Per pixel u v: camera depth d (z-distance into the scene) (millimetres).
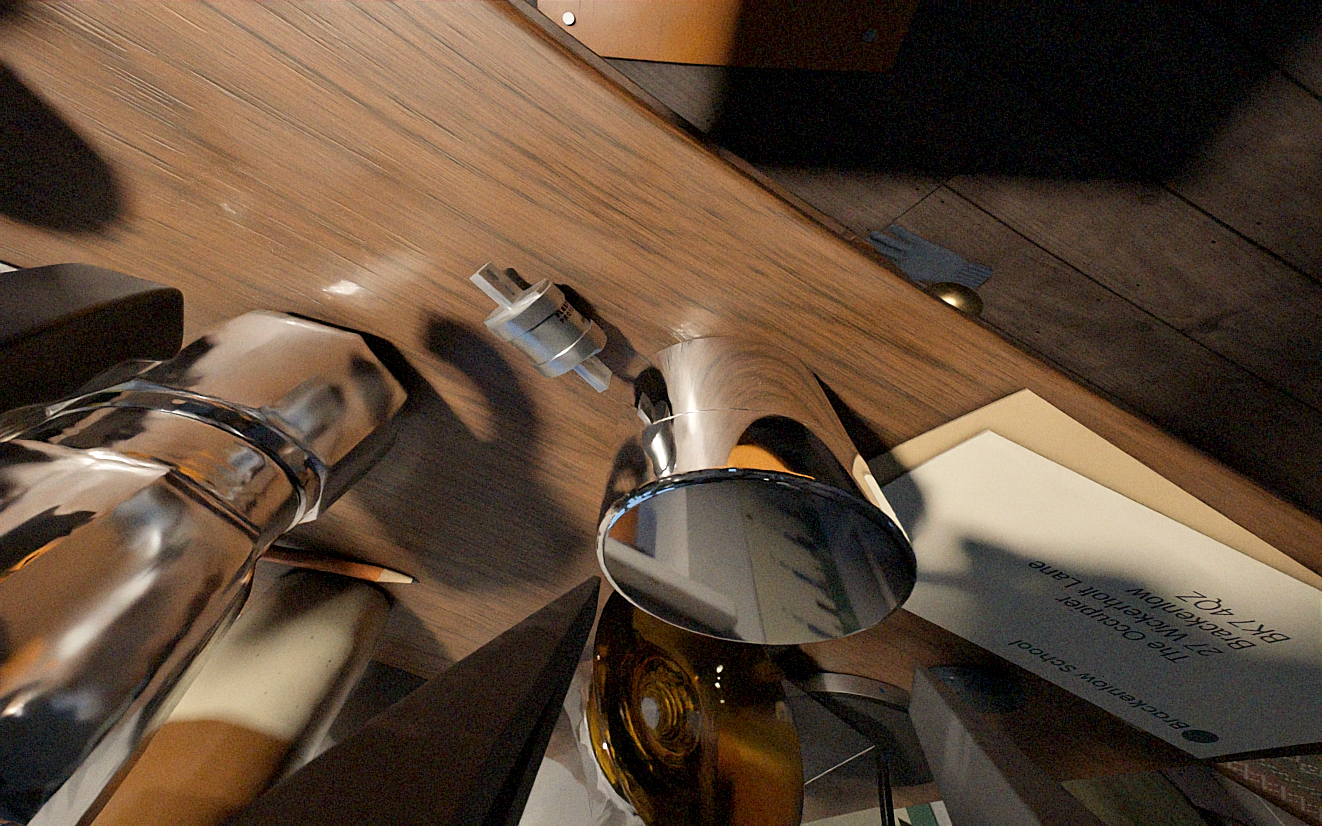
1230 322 974
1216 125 817
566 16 790
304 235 181
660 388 163
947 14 768
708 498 122
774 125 860
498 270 169
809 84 824
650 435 143
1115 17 760
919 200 903
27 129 172
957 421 190
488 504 254
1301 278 924
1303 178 847
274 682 248
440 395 217
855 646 279
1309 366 1005
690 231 164
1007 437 192
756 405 142
